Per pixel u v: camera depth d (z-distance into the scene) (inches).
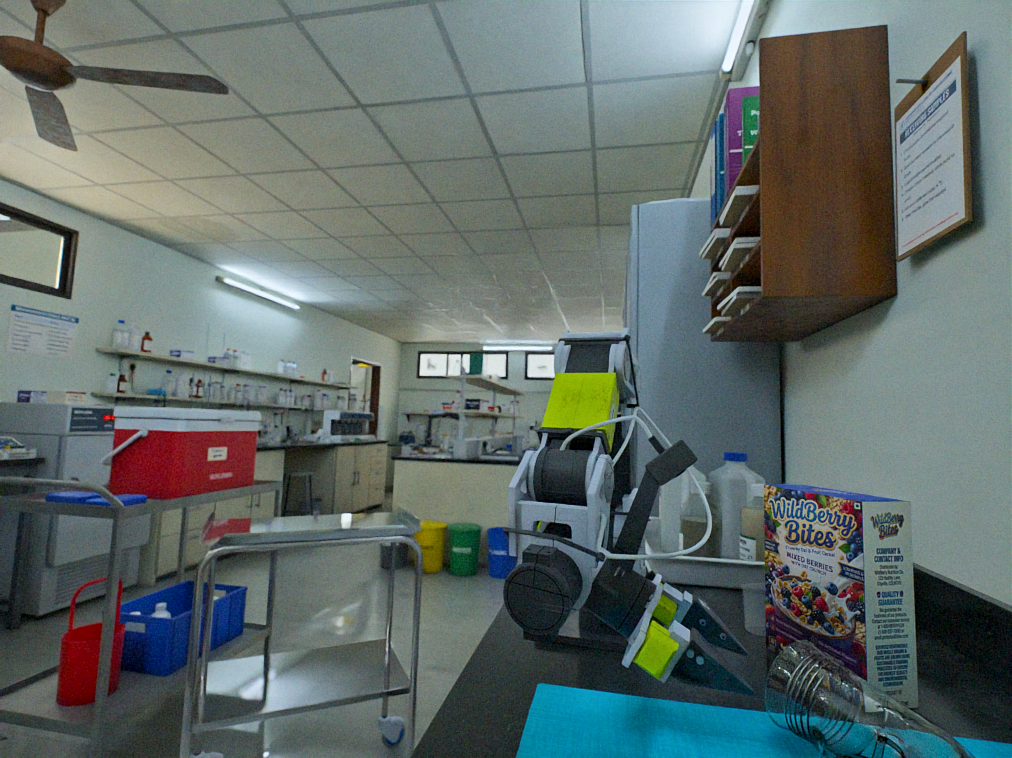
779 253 33.93
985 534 24.56
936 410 28.38
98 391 147.59
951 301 27.26
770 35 59.79
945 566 27.43
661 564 34.82
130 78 67.19
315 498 225.06
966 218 24.72
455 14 69.10
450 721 17.99
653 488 18.59
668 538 42.82
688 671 15.98
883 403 33.90
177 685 70.13
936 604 26.94
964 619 24.81
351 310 258.48
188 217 143.42
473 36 72.92
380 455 268.34
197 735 63.04
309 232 151.93
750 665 23.08
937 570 28.09
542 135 97.18
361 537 58.96
